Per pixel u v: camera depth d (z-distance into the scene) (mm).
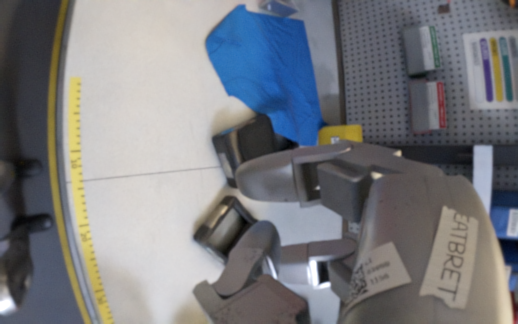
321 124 664
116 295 293
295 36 585
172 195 370
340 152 106
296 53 589
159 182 353
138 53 316
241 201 476
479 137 528
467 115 544
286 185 112
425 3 570
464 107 547
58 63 779
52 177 797
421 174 67
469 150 519
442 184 59
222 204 426
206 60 406
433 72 591
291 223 591
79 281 860
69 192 254
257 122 468
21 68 653
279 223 559
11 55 606
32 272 397
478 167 371
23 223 678
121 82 302
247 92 478
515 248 377
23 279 335
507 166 483
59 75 793
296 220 605
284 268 133
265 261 96
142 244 330
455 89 557
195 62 391
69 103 249
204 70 405
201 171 409
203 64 403
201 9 389
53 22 724
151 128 341
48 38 723
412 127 613
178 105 373
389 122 696
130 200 319
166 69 353
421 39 566
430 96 573
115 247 299
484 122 516
